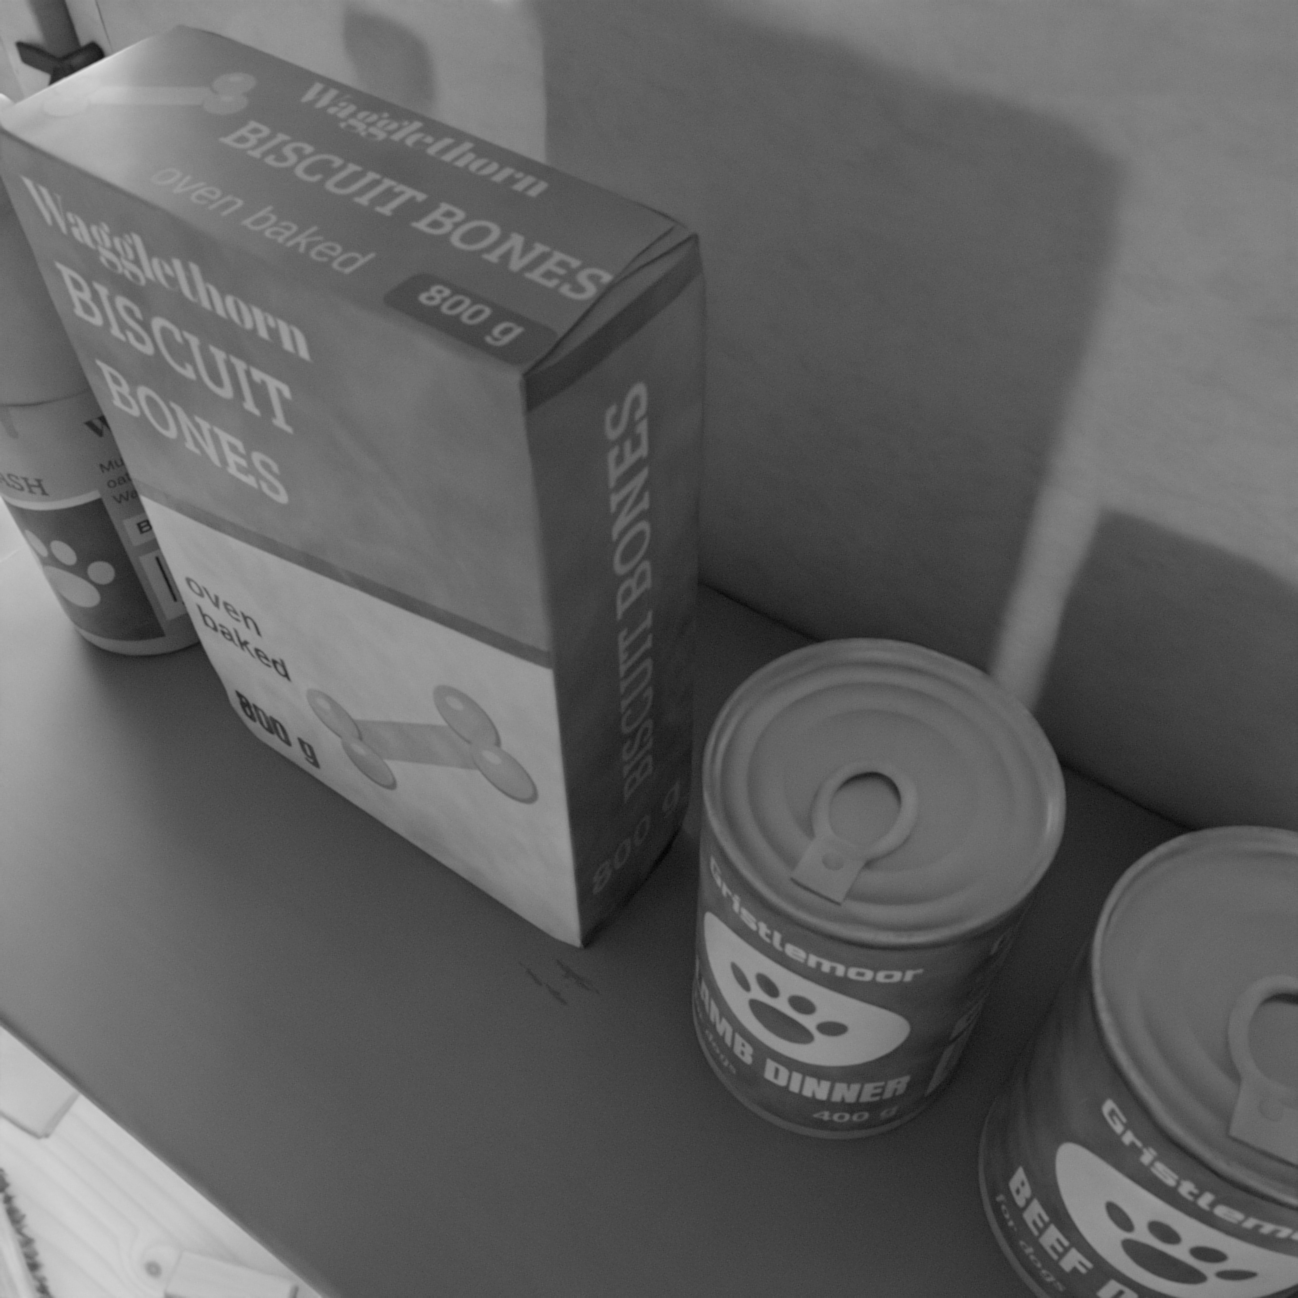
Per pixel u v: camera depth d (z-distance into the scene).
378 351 0.219
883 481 0.369
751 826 0.261
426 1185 0.320
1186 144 0.256
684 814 0.374
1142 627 0.348
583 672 0.269
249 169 0.241
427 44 0.360
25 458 0.353
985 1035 0.344
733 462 0.402
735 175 0.329
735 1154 0.325
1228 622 0.330
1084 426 0.315
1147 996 0.238
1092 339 0.298
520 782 0.302
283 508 0.281
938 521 0.367
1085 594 0.352
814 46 0.292
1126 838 0.381
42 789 0.393
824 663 0.287
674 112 0.327
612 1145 0.326
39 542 0.384
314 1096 0.334
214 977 0.355
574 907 0.335
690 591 0.297
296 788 0.393
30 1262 1.131
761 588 0.435
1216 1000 0.237
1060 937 0.362
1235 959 0.242
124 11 0.426
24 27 0.918
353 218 0.231
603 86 0.335
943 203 0.298
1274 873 0.254
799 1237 0.313
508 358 0.206
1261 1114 0.223
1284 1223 0.221
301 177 0.239
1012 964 0.357
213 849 0.380
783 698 0.281
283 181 0.238
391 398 0.226
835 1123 0.319
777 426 0.381
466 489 0.231
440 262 0.222
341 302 0.217
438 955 0.359
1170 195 0.265
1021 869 0.255
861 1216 0.316
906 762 0.270
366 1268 0.309
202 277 0.238
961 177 0.291
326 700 0.343
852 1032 0.276
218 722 0.409
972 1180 0.321
